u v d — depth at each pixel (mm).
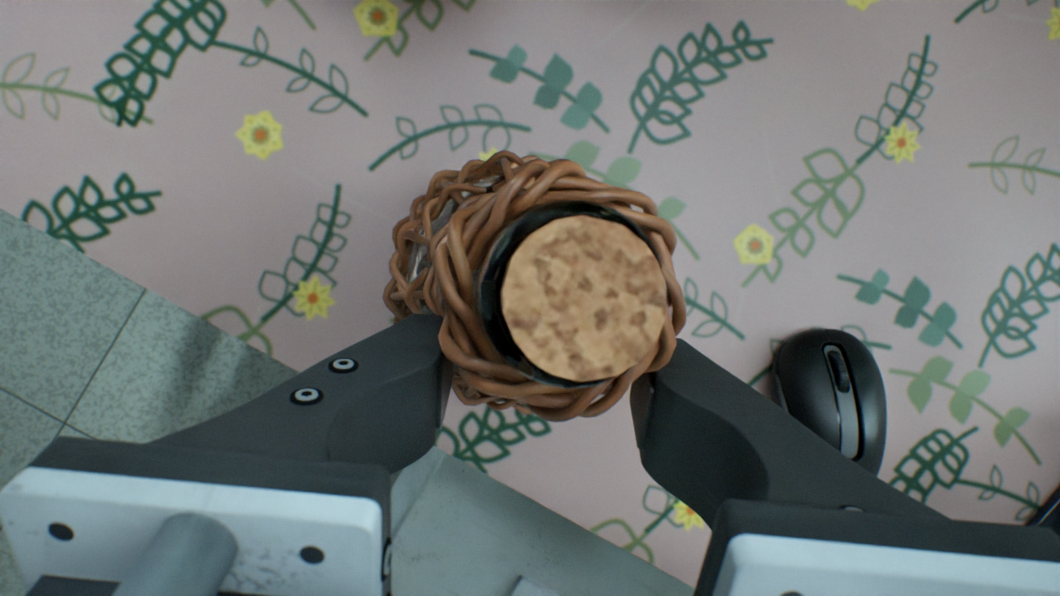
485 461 342
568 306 97
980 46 356
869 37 350
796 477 104
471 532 589
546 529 594
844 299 355
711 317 349
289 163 329
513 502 591
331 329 334
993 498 366
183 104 324
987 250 360
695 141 345
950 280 359
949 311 360
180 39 323
